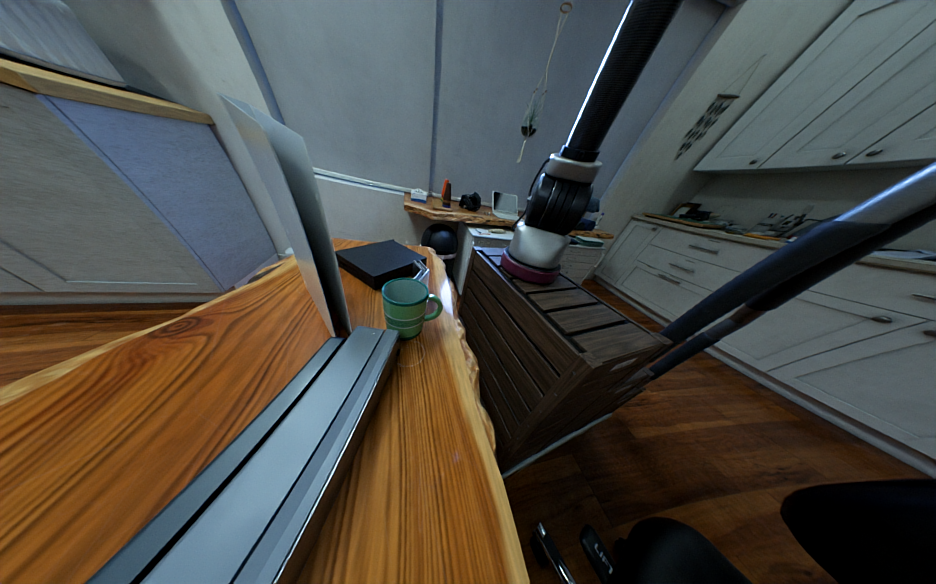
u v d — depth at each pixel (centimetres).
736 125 200.9
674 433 122.0
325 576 20.4
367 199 158.3
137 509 22.6
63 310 118.6
